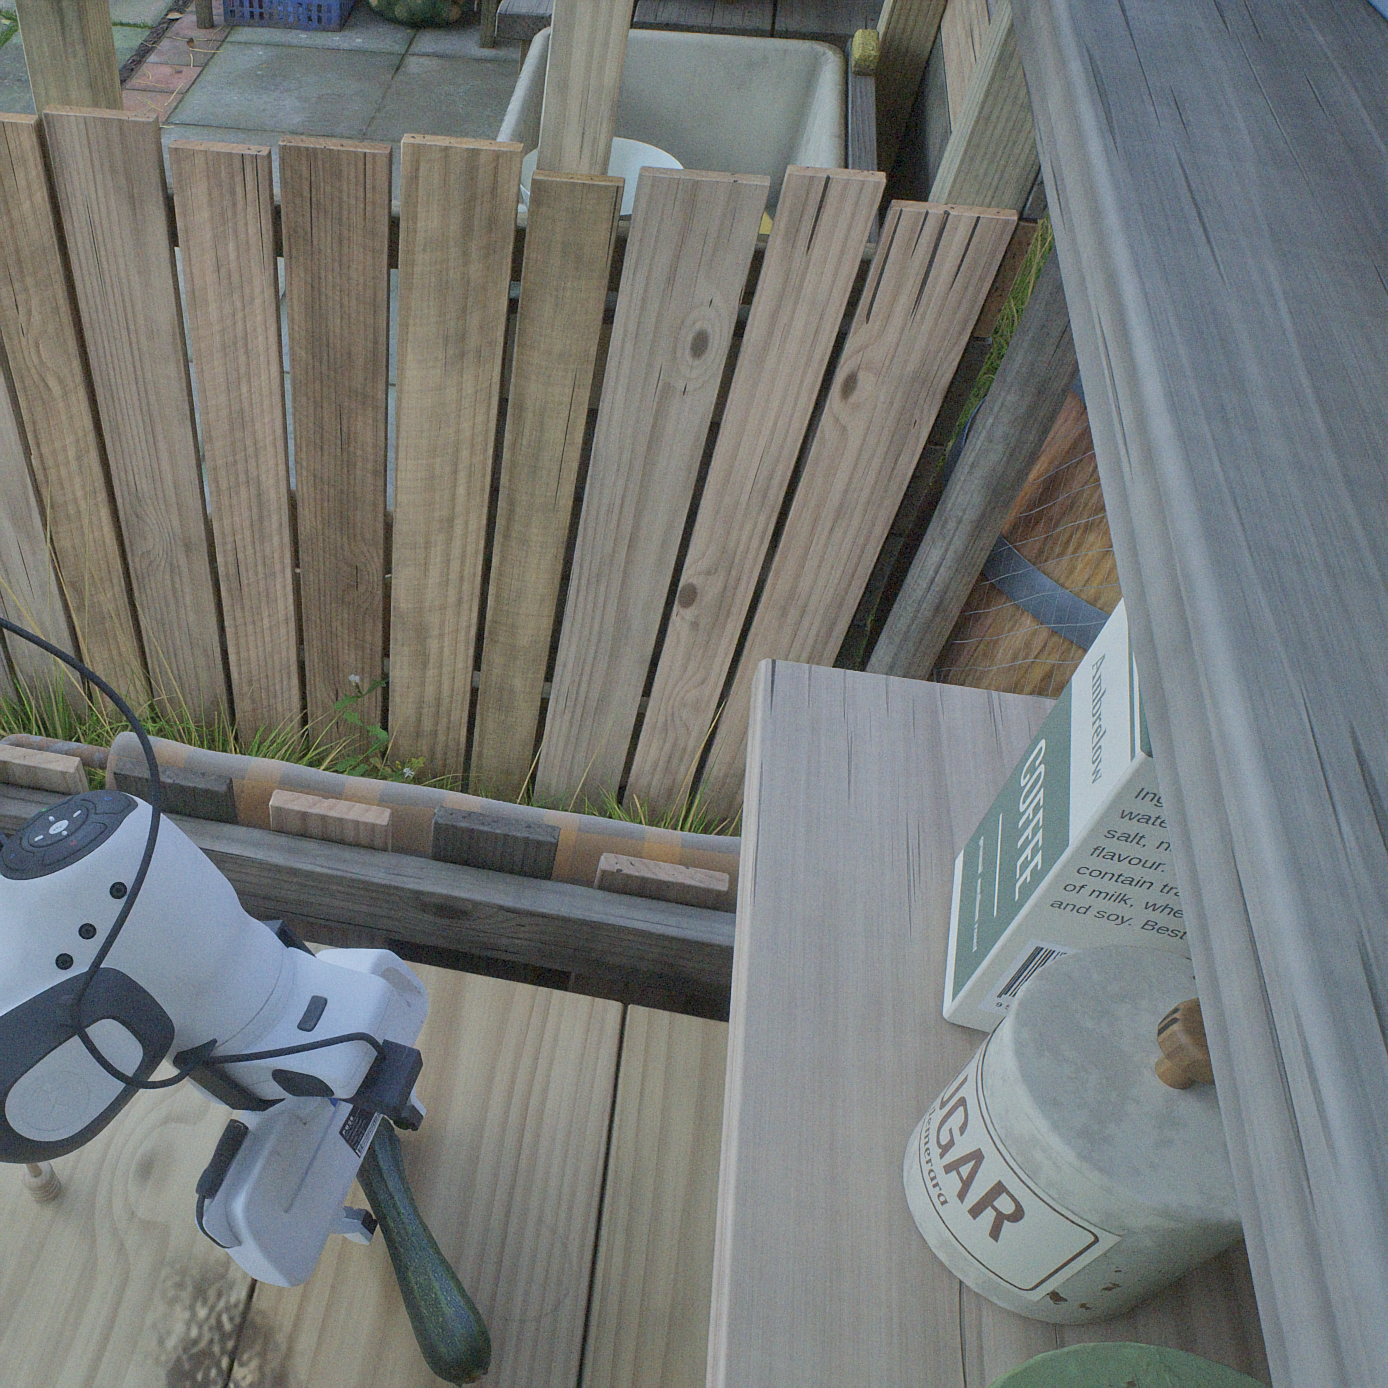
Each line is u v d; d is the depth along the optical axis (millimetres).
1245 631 165
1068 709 402
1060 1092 331
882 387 1341
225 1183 657
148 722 1952
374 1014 624
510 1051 828
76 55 1291
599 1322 721
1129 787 341
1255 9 283
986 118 1142
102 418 1621
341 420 1536
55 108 1328
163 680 1996
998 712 536
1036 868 390
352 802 934
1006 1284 375
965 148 1165
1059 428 1333
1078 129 257
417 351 1439
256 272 1410
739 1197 411
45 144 1373
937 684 547
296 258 1386
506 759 1948
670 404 1415
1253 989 141
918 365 1313
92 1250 755
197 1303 734
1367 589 169
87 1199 774
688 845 894
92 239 1427
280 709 1983
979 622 1390
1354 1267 117
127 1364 715
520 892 843
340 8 3975
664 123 1934
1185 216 229
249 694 1958
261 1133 675
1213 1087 331
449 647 1791
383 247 1352
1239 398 195
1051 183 268
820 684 549
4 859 584
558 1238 752
